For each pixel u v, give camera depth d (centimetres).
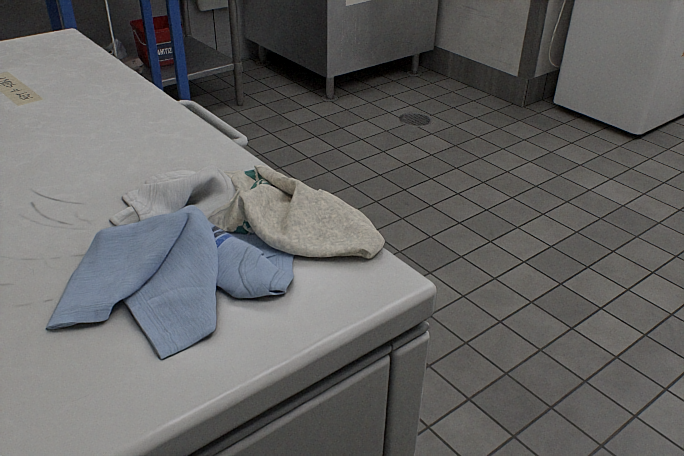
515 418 171.8
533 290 215.9
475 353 191.4
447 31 363.1
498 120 326.5
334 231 86.4
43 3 311.6
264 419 71.4
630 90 299.9
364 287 80.1
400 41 350.3
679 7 272.6
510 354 191.2
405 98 348.1
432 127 318.7
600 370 186.4
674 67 295.3
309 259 84.6
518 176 279.4
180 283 76.6
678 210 258.4
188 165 105.1
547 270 225.0
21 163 105.0
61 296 77.9
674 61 292.5
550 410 174.2
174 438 62.8
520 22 322.9
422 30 356.8
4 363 68.8
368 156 292.8
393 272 82.6
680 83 307.0
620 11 290.8
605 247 236.8
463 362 188.3
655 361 189.7
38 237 88.0
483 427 169.2
